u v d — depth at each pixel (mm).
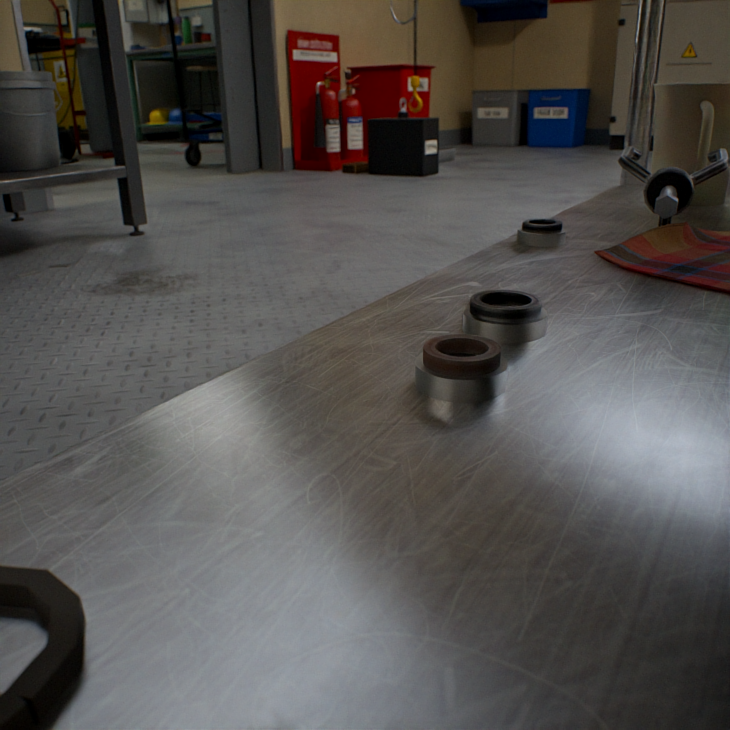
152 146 6012
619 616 186
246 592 199
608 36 4654
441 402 320
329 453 277
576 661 171
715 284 496
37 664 163
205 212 2297
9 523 234
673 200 528
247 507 241
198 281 1415
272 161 3529
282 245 1743
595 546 215
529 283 517
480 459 269
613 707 158
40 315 1213
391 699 162
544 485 250
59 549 220
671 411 305
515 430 292
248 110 3443
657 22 971
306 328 1109
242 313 1195
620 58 4272
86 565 212
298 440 288
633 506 236
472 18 5077
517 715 157
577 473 257
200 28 6576
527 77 5048
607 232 701
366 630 184
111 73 1749
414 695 163
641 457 267
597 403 315
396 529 227
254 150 3537
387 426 298
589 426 294
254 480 258
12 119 1729
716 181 843
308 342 403
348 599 195
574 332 409
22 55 2261
